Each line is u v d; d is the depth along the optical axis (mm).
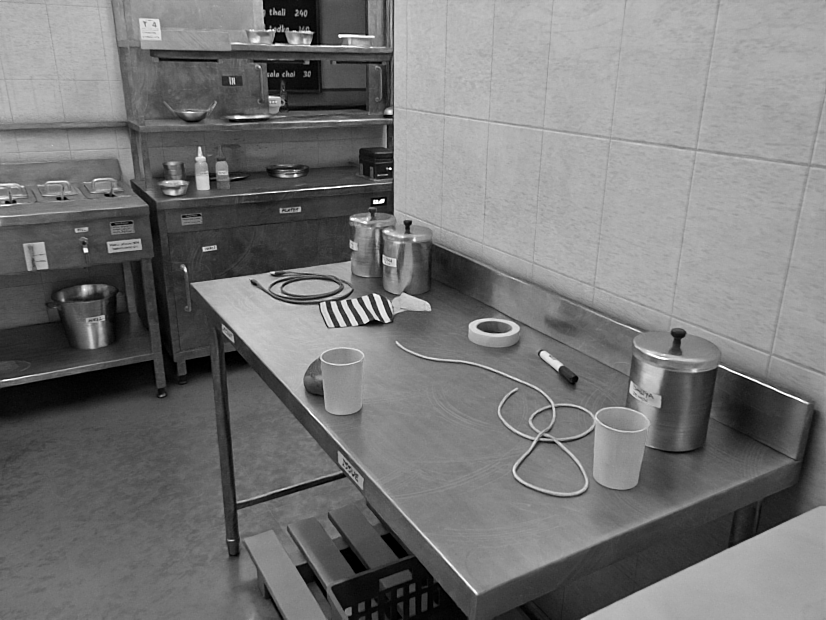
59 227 2749
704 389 1108
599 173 1421
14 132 3141
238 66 3490
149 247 2937
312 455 2731
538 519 970
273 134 3712
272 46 3241
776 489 1119
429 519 966
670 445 1135
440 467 1087
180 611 1975
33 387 3248
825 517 990
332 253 3482
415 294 1857
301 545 2083
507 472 1077
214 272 3184
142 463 2666
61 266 2794
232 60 3468
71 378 3340
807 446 1134
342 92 5352
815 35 1025
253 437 2852
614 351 1425
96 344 3118
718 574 876
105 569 2130
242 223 3174
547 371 1422
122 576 2102
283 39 5001
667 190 1285
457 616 1825
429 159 1965
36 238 2721
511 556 898
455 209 1892
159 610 1978
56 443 2795
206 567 2139
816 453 1124
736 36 1127
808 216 1073
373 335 1589
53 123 3169
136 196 3023
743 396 1186
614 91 1355
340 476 2308
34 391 3211
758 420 1169
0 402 3110
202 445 2790
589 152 1436
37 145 3198
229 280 1951
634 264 1380
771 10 1073
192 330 3214
